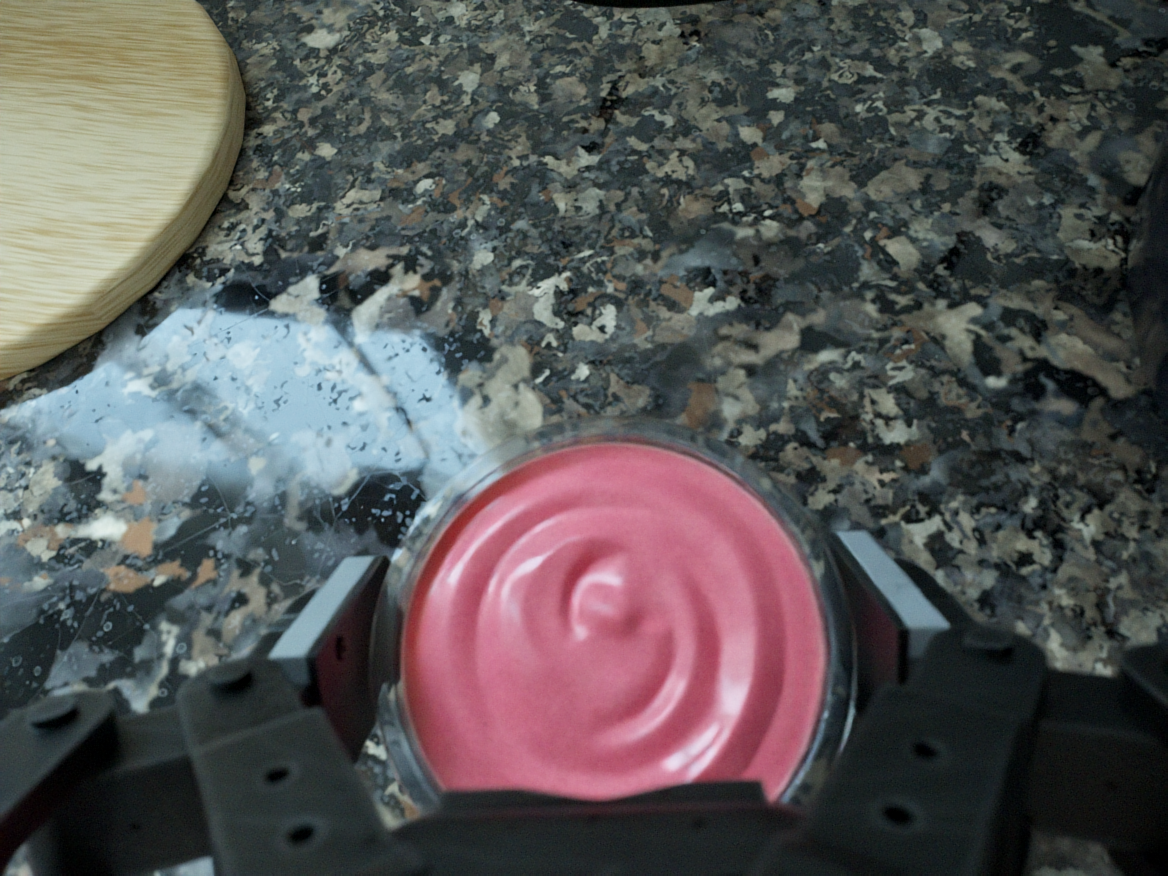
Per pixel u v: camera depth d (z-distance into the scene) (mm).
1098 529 161
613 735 119
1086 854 139
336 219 222
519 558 132
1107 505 163
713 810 72
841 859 55
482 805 76
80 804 90
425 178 224
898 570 117
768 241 200
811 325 189
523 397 191
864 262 194
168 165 222
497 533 134
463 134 229
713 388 185
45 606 185
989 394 176
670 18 237
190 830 95
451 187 221
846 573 122
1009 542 162
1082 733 86
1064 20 216
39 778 82
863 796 64
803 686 118
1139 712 85
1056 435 170
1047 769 88
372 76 243
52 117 237
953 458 171
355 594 123
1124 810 86
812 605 123
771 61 224
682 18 236
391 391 197
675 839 69
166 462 197
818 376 183
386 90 240
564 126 225
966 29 220
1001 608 157
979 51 216
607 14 241
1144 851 87
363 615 125
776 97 219
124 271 210
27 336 205
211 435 198
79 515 194
